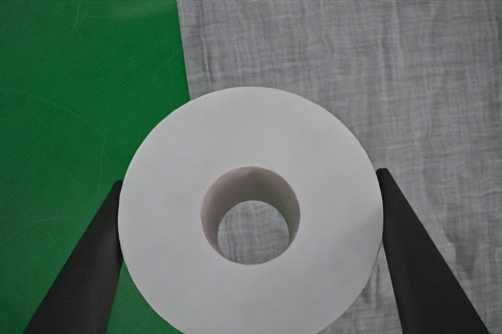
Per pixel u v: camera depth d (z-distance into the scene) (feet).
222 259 0.495
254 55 1.000
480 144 1.004
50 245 1.061
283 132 0.514
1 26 1.015
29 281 1.072
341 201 0.501
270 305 0.487
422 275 0.419
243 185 0.597
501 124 0.998
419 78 0.995
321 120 0.515
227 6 0.993
